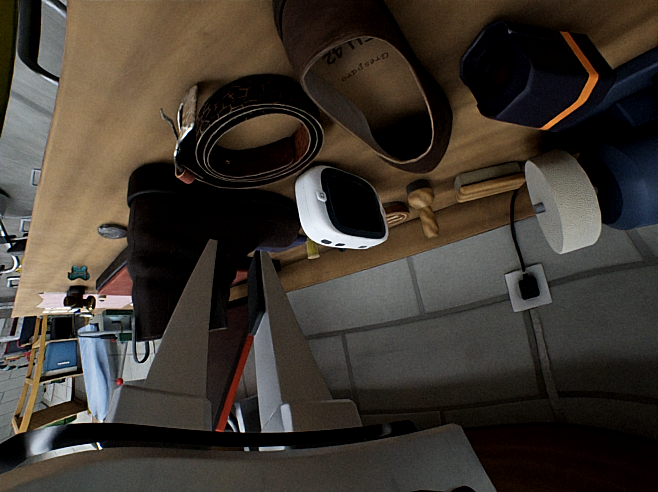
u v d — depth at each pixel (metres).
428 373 0.589
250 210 0.361
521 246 0.509
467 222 0.564
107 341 2.032
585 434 0.381
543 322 0.466
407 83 0.209
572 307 0.437
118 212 0.344
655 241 0.385
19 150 1.113
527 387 0.462
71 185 0.256
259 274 0.097
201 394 0.051
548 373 0.438
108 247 0.447
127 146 0.232
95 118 0.187
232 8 0.139
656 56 0.225
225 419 0.494
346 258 0.728
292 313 0.085
